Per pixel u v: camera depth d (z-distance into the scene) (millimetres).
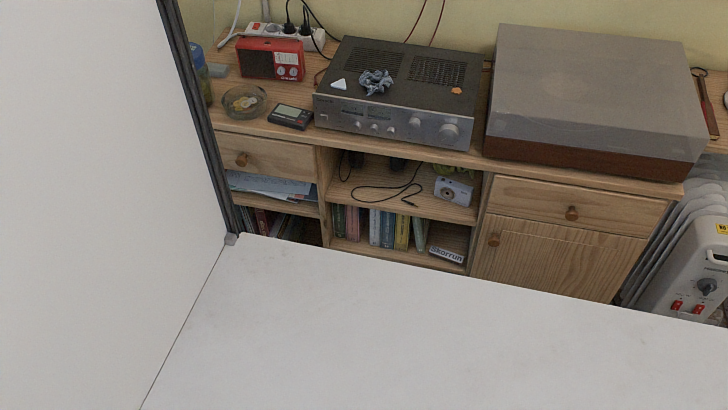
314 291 1007
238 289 1011
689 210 1364
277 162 1368
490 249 1432
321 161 1362
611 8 1328
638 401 870
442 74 1272
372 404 870
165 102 781
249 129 1309
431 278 1024
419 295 1000
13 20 508
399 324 962
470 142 1269
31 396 621
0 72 504
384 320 967
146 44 713
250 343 940
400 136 1250
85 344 701
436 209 1426
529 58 1310
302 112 1317
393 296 999
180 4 1599
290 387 889
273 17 1561
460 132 1198
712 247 1237
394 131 1230
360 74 1273
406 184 1480
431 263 1581
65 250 633
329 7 1497
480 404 869
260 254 1063
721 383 889
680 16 1305
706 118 1238
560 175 1199
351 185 1483
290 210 1535
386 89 1236
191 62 794
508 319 967
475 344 936
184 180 875
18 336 585
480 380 894
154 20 721
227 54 1508
